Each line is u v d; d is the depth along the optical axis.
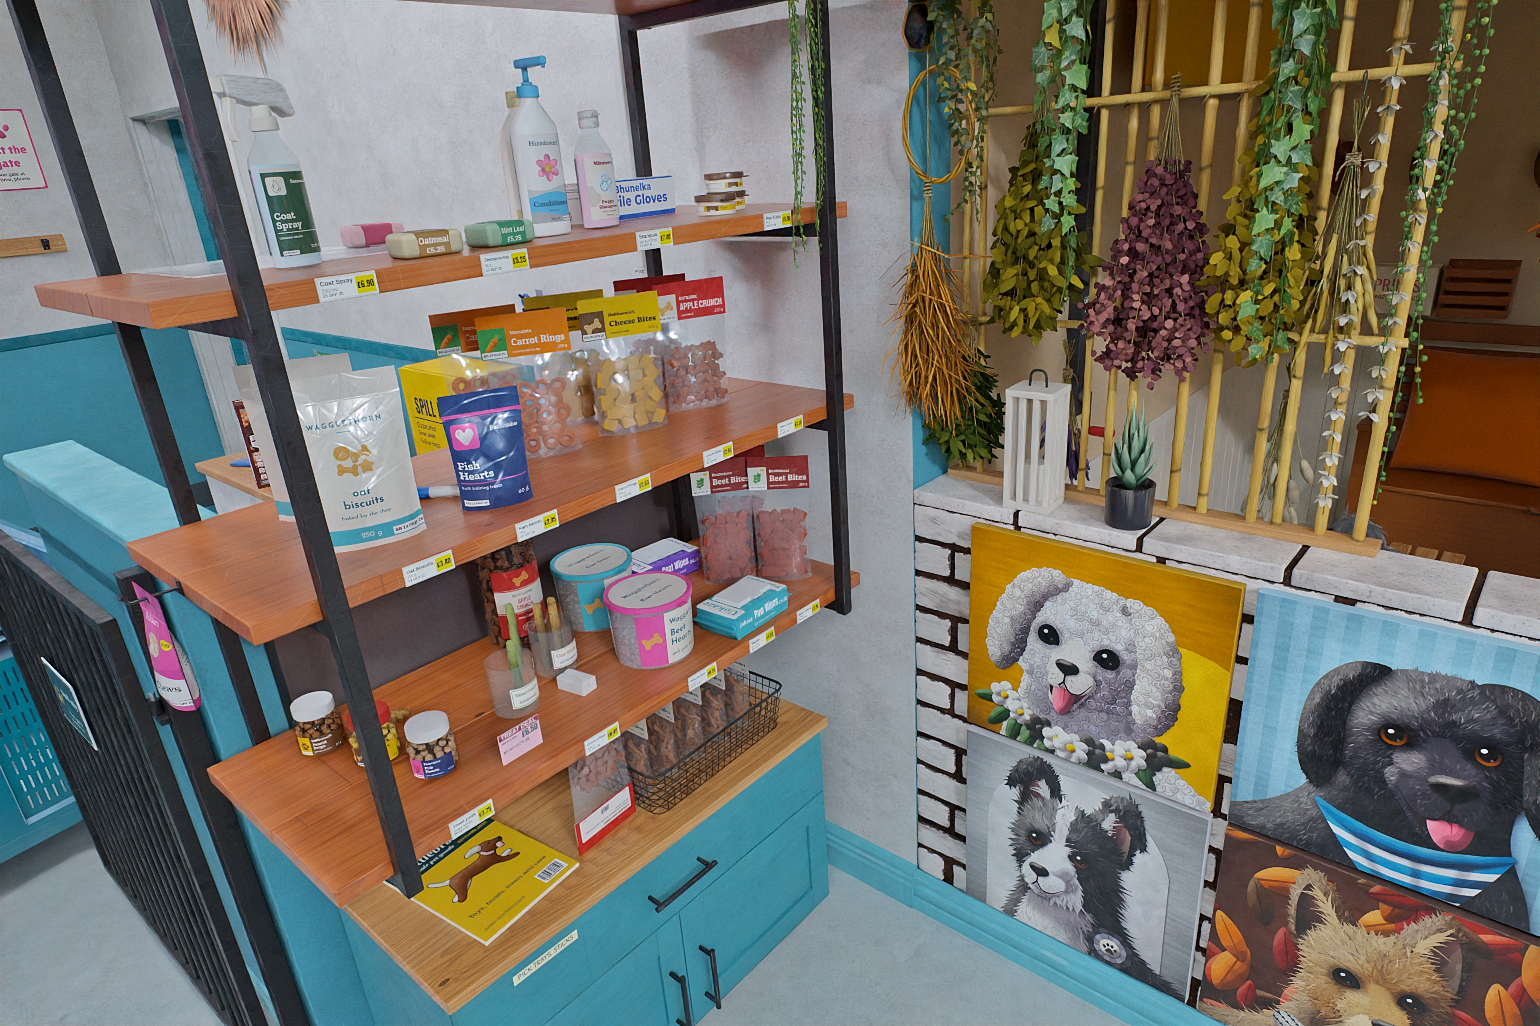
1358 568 1.428
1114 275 1.513
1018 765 1.906
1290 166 1.235
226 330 1.009
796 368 1.982
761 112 1.825
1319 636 1.430
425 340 2.975
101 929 2.395
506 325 1.503
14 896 2.531
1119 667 1.677
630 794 1.772
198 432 4.512
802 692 2.317
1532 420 3.230
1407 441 3.467
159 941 2.343
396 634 1.761
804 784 2.055
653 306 1.642
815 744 2.057
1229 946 1.716
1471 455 3.330
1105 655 1.688
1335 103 1.311
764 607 1.776
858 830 2.349
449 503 1.386
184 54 0.872
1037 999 2.016
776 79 1.777
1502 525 3.188
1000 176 1.895
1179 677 1.606
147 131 4.051
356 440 1.201
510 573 1.687
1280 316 1.346
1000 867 2.034
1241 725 1.560
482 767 1.423
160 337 4.313
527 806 1.831
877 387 1.857
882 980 2.088
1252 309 1.294
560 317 1.525
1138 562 1.592
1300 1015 1.666
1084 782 1.811
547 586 2.009
